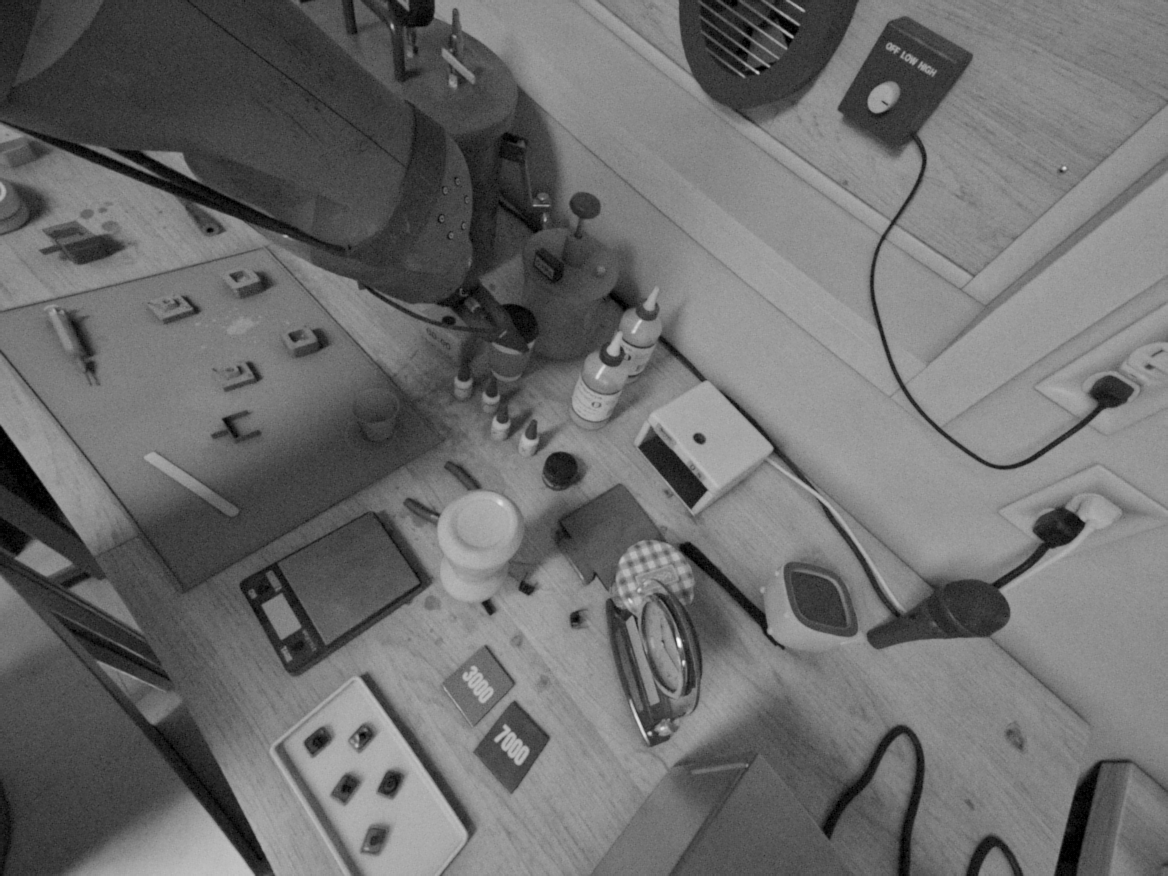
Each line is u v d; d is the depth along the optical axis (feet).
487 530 1.560
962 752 2.146
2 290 2.248
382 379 2.407
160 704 3.374
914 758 2.087
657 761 1.862
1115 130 1.930
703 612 2.179
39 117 0.866
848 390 2.352
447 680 1.821
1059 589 2.175
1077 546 2.040
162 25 0.842
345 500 2.083
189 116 0.911
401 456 2.226
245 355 2.317
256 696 1.712
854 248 2.401
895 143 2.211
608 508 2.296
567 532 2.202
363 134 1.074
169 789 1.700
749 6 2.316
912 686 2.235
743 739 1.966
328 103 1.018
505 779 1.721
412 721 1.760
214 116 0.926
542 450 2.409
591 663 1.972
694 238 2.497
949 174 2.255
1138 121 1.892
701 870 1.208
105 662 2.787
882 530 2.587
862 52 2.273
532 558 2.127
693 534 2.360
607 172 2.715
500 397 2.513
